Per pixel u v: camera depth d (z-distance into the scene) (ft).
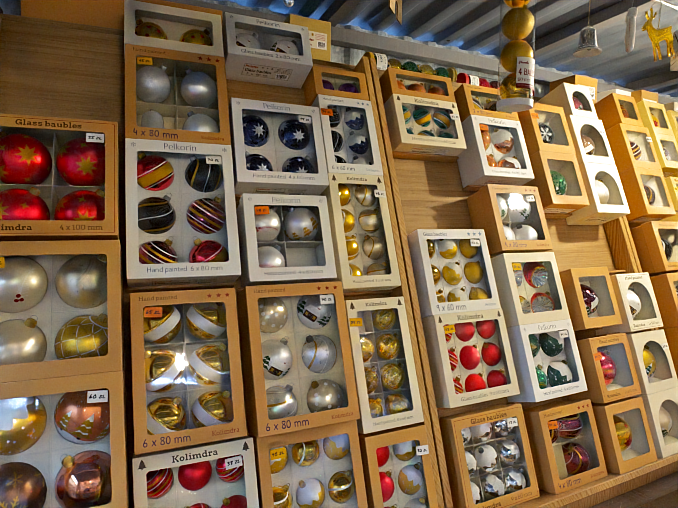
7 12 3.714
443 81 4.199
